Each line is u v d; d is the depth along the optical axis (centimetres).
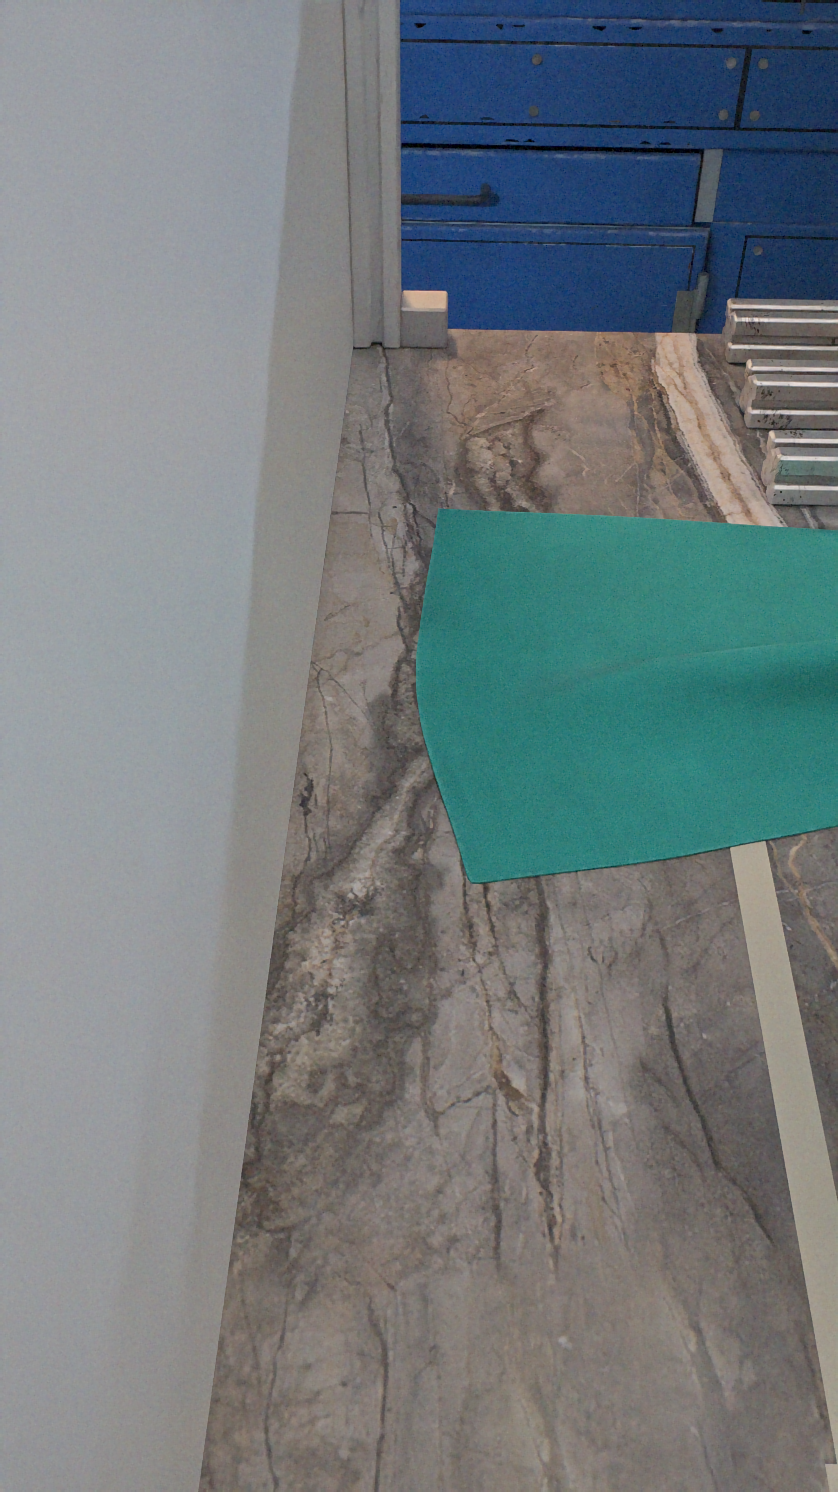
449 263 148.7
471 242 147.0
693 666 58.5
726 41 132.7
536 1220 42.5
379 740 58.8
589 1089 46.0
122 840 26.3
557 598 66.2
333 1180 43.5
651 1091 46.0
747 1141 44.6
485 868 53.2
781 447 71.3
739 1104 45.6
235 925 41.1
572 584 67.1
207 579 35.0
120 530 25.6
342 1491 36.7
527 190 143.2
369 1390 38.7
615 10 131.1
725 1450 37.5
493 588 66.8
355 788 56.6
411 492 73.4
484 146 161.5
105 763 24.8
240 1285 40.9
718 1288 40.9
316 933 50.9
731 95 136.0
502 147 161.3
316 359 62.3
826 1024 48.0
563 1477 37.0
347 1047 47.2
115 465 25.1
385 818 55.3
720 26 131.8
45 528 20.8
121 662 25.9
